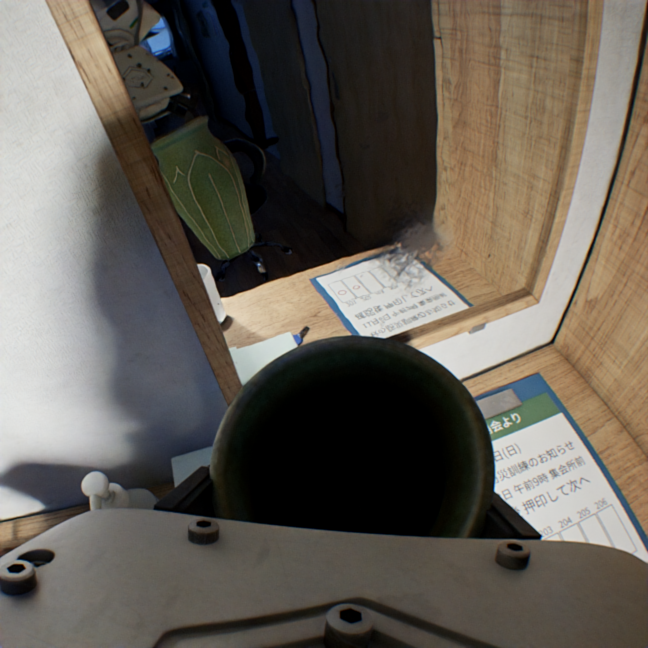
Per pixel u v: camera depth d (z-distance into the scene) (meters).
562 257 0.372
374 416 0.183
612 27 0.172
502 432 0.432
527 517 0.354
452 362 0.487
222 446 0.121
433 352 0.463
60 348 0.366
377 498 0.238
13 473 0.513
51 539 0.052
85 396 0.420
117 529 0.056
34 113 0.217
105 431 0.471
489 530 0.077
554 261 0.375
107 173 0.257
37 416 0.433
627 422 0.355
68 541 0.051
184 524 0.057
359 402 0.175
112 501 0.405
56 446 0.480
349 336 0.122
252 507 0.118
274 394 0.130
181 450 0.526
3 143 0.226
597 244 0.342
